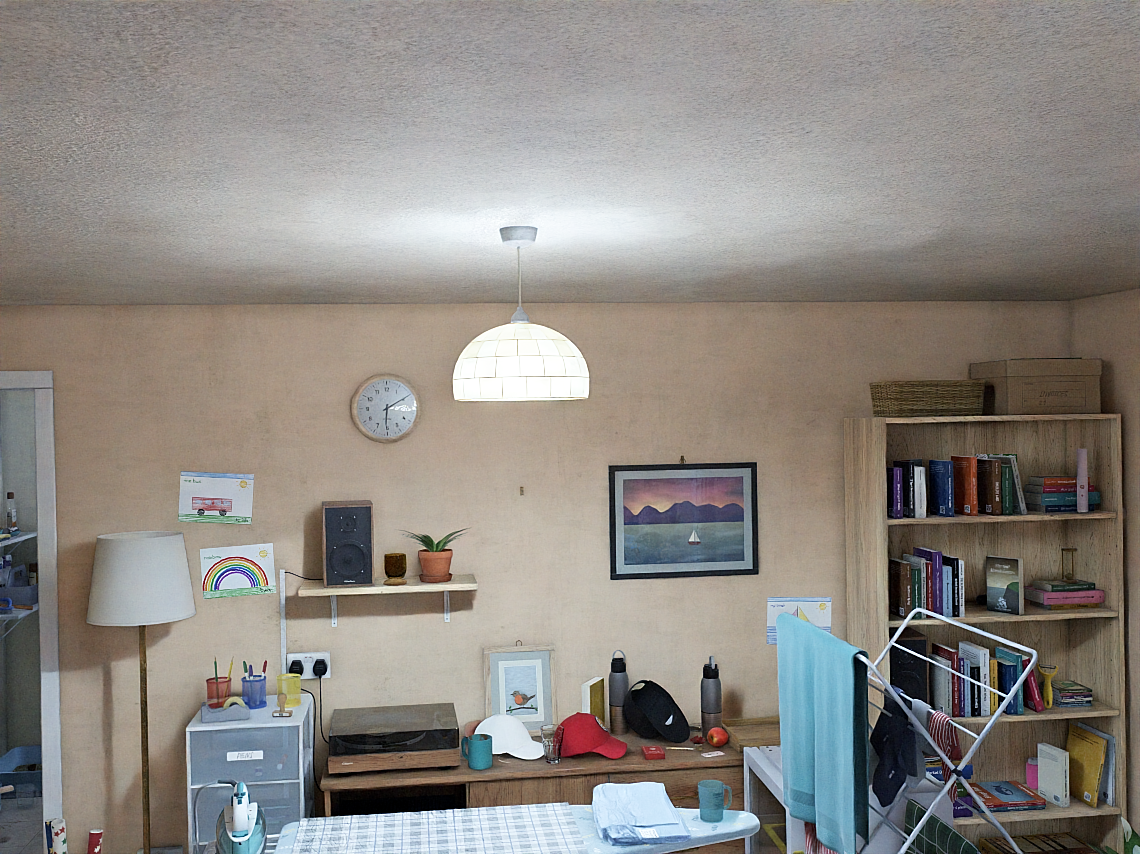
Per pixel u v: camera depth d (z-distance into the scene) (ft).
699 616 13.731
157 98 4.723
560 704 13.512
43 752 12.688
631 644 13.623
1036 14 3.904
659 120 5.218
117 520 12.834
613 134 5.463
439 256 9.453
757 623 13.828
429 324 13.286
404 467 13.256
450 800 12.724
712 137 5.556
